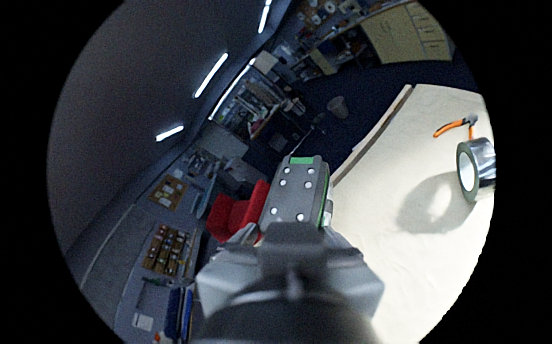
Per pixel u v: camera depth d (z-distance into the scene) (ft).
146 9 1.037
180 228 6.186
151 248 4.085
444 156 0.579
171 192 7.422
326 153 5.629
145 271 3.340
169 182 7.853
